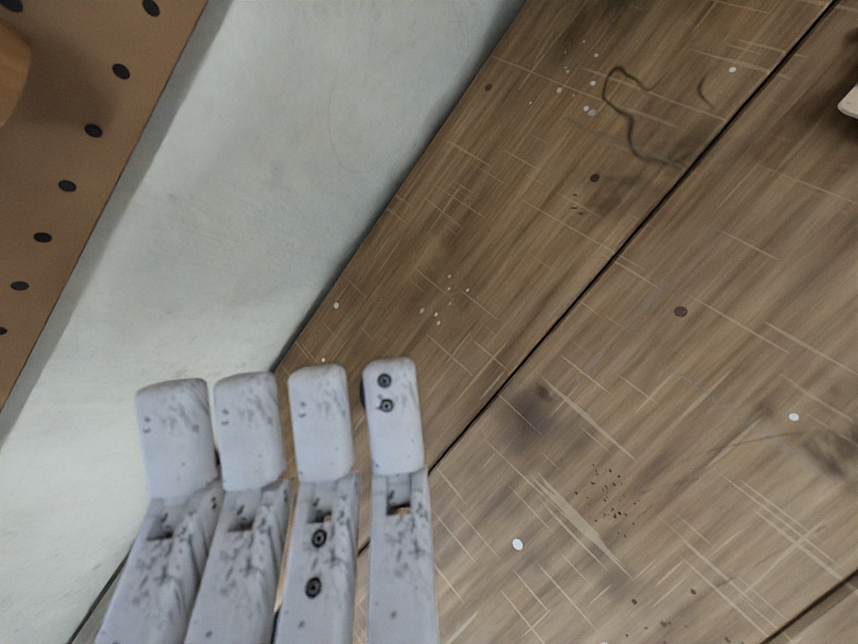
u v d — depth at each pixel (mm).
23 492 220
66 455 225
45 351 177
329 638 67
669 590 164
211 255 208
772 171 166
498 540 200
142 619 70
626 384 181
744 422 159
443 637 207
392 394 81
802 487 149
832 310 151
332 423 82
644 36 197
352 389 256
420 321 238
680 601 162
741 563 154
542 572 188
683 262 177
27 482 217
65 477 236
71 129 117
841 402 147
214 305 232
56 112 113
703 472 164
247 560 75
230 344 266
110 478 266
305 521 79
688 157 181
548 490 191
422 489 83
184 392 82
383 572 72
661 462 171
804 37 168
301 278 275
